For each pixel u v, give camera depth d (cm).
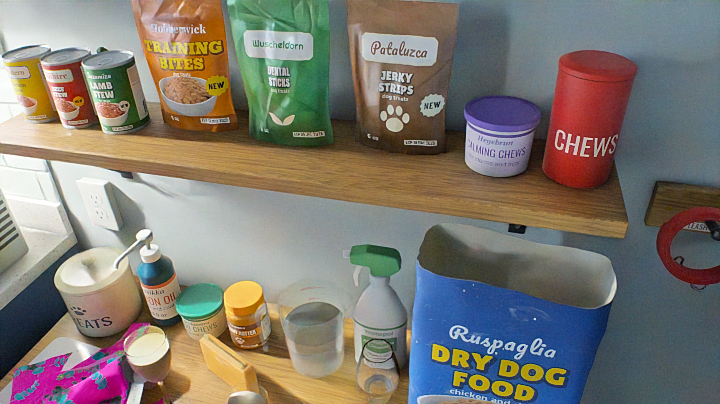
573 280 69.6
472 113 65.2
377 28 65.3
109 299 99.7
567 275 69.6
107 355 96.6
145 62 87.0
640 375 93.9
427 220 88.4
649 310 85.7
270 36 68.0
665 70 65.4
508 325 62.8
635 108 69.1
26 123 85.0
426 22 63.2
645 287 83.6
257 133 76.5
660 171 72.7
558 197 62.2
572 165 62.2
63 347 99.1
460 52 71.7
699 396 92.8
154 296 100.6
